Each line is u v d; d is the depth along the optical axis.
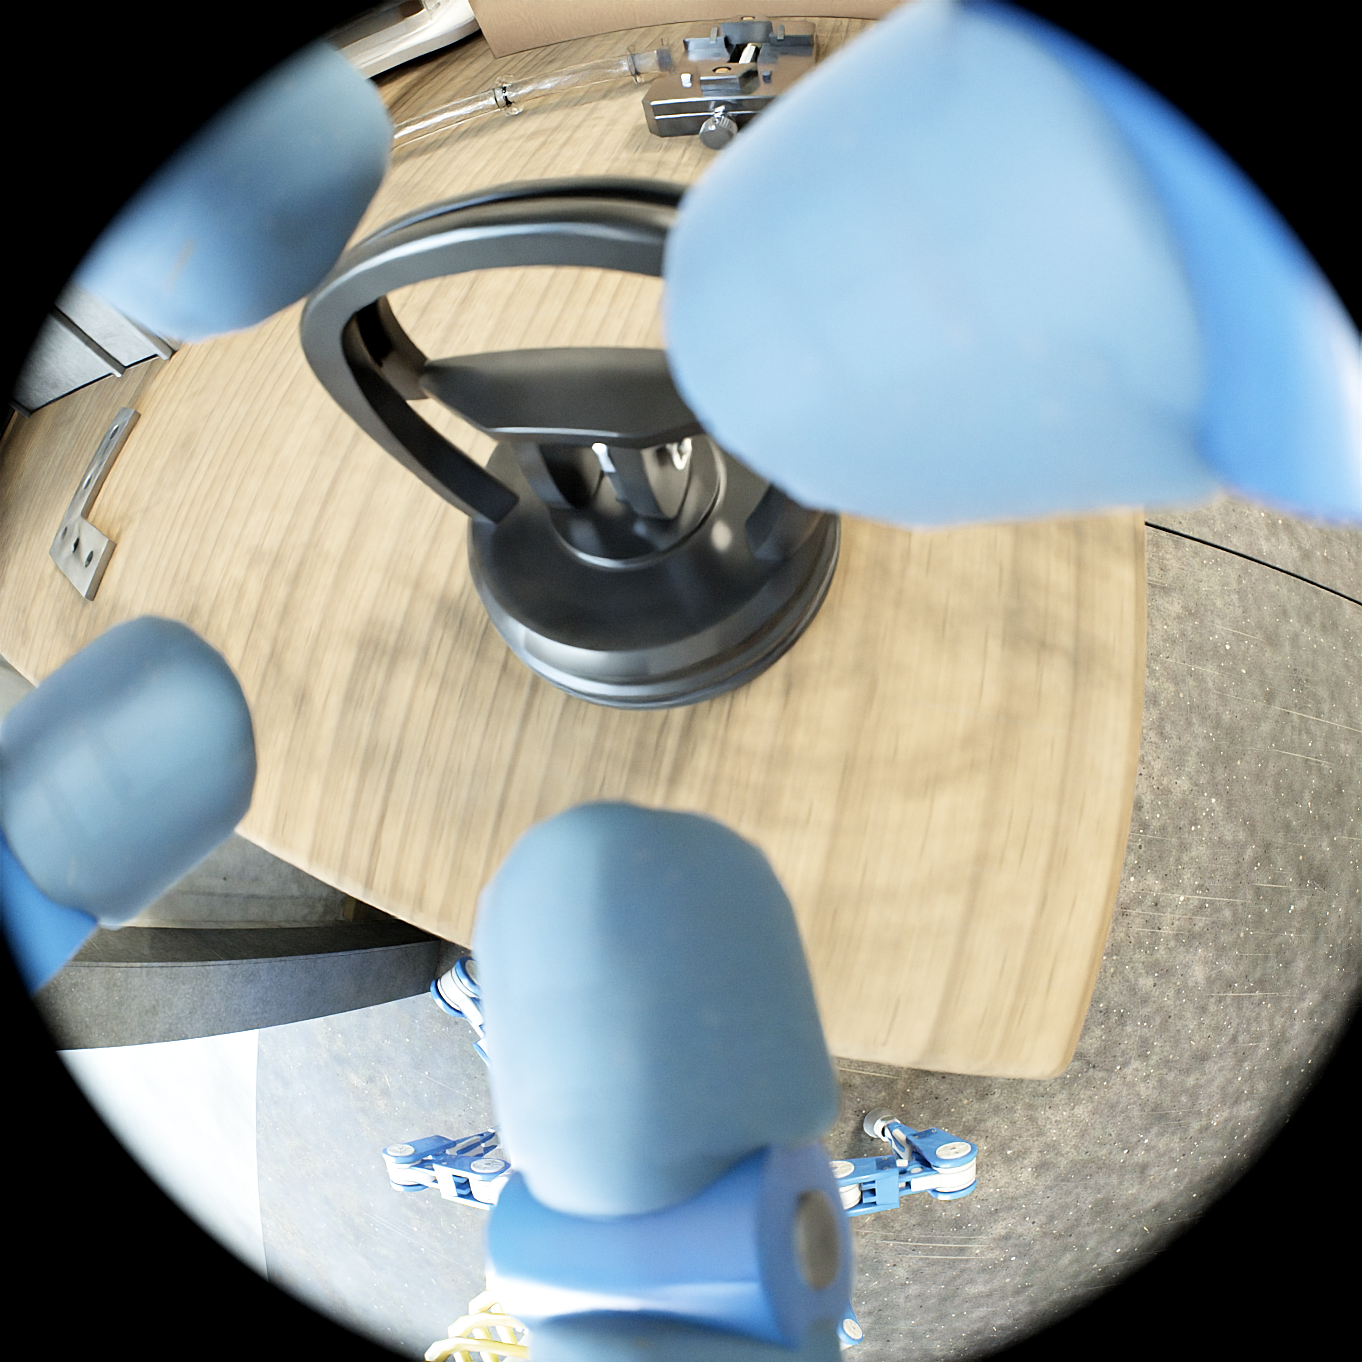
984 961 0.080
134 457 0.150
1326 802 0.746
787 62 0.135
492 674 0.103
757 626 0.085
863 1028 0.081
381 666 0.108
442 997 0.688
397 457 0.079
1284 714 0.807
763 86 0.123
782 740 0.093
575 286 0.125
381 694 0.106
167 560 0.130
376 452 0.122
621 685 0.091
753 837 0.090
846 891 0.086
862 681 0.093
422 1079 0.900
